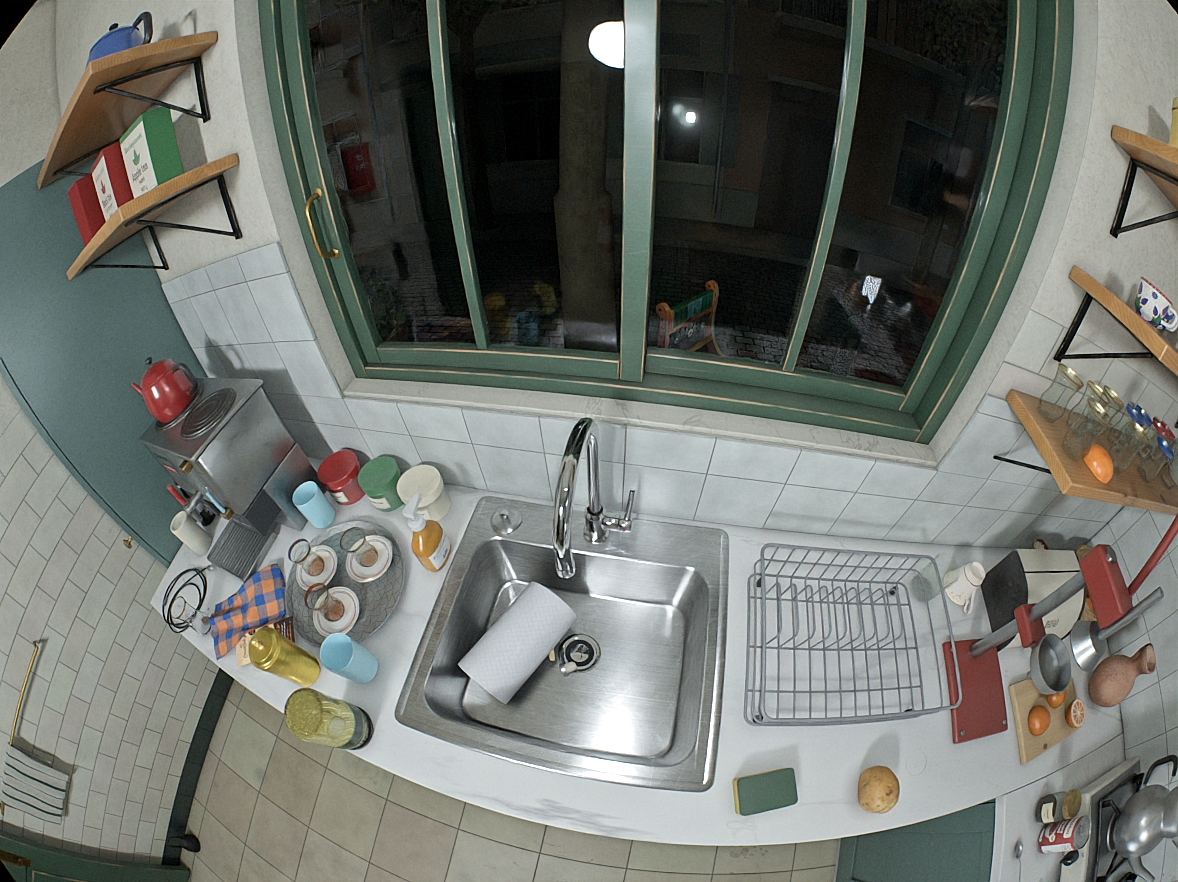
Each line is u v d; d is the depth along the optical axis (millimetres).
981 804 382
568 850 940
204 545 718
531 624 720
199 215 443
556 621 742
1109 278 238
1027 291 344
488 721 688
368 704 551
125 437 540
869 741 486
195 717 926
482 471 836
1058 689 297
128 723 569
